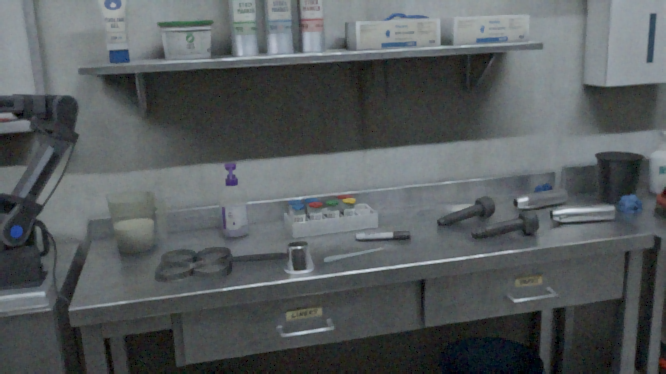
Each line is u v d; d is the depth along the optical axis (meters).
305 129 1.803
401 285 1.492
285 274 1.438
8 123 1.554
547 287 1.586
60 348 1.341
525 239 1.595
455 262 1.491
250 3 1.577
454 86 1.878
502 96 1.921
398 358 2.042
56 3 1.584
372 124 1.846
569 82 1.963
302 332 1.416
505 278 1.554
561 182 2.036
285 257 1.508
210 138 1.747
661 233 1.657
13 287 1.388
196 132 1.734
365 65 1.802
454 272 1.497
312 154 1.824
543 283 1.584
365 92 1.819
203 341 1.409
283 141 1.796
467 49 1.657
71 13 1.597
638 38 1.851
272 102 1.764
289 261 1.443
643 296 2.215
